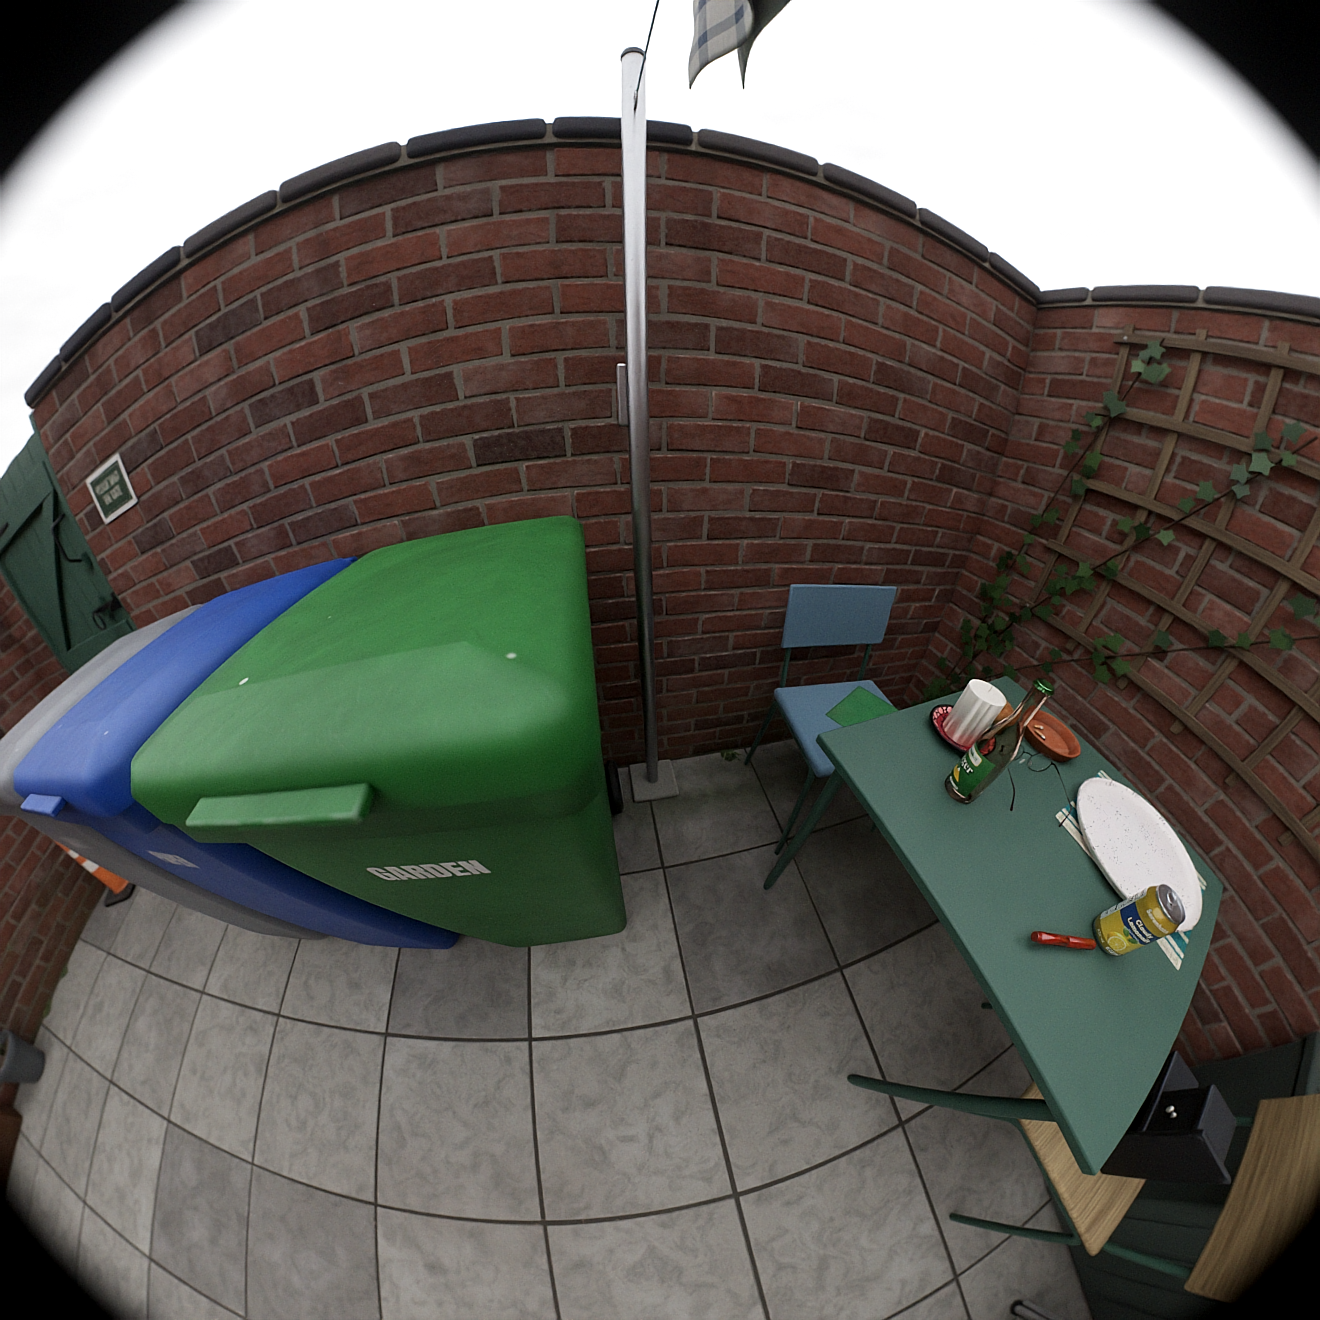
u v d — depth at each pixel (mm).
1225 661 282
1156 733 467
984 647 1023
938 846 383
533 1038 647
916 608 1153
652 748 1163
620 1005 731
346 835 200
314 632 246
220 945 586
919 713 596
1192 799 358
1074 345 420
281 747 152
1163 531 378
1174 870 241
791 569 959
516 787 195
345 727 166
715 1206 344
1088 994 186
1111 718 597
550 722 189
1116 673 561
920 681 1388
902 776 482
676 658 1093
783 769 1370
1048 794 420
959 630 1145
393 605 279
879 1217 263
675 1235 293
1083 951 226
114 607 408
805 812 1207
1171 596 401
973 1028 566
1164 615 422
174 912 585
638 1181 394
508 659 211
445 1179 332
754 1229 294
